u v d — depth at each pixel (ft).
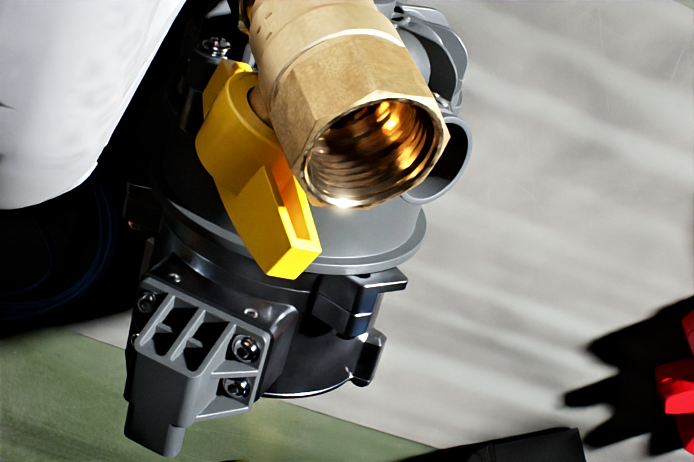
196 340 0.948
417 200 0.830
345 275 0.974
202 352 0.944
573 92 1.177
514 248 1.290
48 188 0.553
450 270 1.306
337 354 1.051
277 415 1.436
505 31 1.136
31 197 0.560
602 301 1.338
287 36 0.744
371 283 0.974
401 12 1.004
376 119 0.784
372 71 0.704
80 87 0.484
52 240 1.273
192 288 0.979
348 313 0.981
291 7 0.761
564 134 1.206
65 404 1.423
